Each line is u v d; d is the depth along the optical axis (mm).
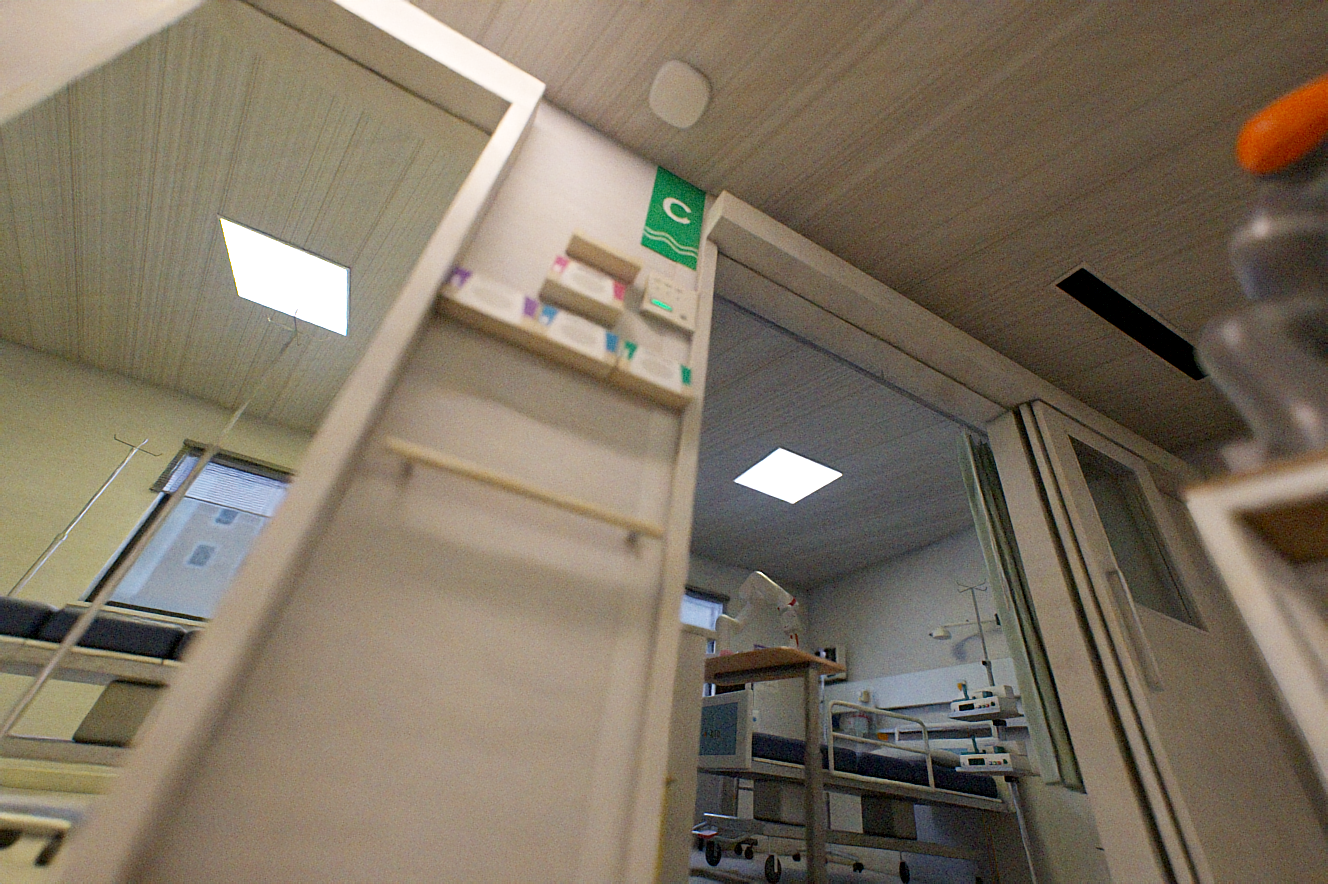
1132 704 1974
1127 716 1948
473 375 1416
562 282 1615
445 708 1047
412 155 2410
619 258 1786
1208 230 2298
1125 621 2130
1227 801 1887
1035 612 2473
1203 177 2126
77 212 2899
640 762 1148
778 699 5523
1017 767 2792
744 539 5424
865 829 3584
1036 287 2618
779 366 3290
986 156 2143
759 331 3070
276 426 4496
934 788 3270
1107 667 2049
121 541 3718
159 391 4225
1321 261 1034
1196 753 1935
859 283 2355
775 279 2302
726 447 4088
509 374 1470
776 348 3166
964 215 2356
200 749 831
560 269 1636
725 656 2280
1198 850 1708
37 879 1294
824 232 2504
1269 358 1002
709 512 5013
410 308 1248
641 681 1248
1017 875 3521
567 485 1397
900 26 1828
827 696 5424
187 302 3391
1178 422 3304
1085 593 2201
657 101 2078
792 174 2293
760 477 4365
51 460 3750
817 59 1933
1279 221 1059
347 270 3006
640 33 1927
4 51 1152
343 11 1634
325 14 1647
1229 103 1918
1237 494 871
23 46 1176
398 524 1162
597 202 1997
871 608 5405
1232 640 2800
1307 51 1780
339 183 2568
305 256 2949
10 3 1207
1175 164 2097
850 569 5770
